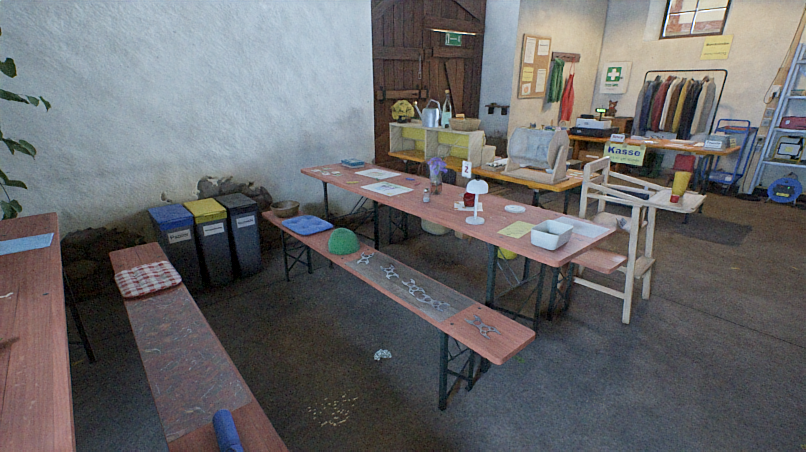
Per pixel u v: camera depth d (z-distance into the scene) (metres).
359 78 3.575
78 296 2.638
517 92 5.186
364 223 4.093
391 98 4.484
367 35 3.516
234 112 2.957
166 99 2.653
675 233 3.805
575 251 1.564
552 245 1.563
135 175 2.657
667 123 5.373
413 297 1.784
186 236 2.612
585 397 1.843
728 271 3.049
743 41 5.016
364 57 3.552
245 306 2.596
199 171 2.913
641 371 2.006
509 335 1.518
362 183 2.614
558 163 2.556
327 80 3.379
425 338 2.267
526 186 5.509
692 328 2.352
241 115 2.996
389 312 2.523
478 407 1.788
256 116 3.073
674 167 5.759
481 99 5.525
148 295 1.811
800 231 3.844
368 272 2.018
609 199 2.313
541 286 2.156
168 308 1.705
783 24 4.713
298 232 2.510
